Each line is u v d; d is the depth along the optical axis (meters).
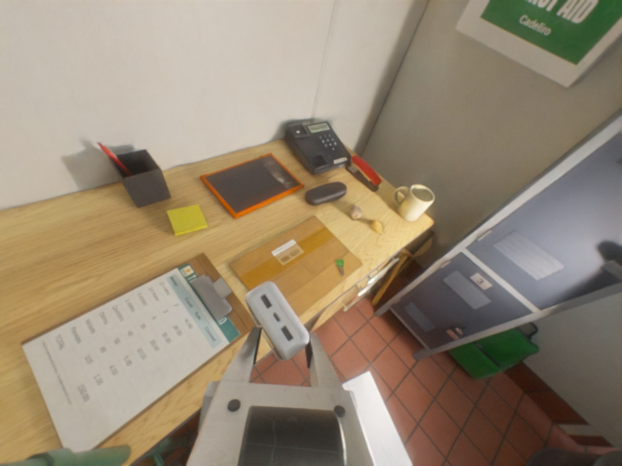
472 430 1.244
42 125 0.537
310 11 0.716
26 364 0.457
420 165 1.271
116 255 0.590
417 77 1.118
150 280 0.571
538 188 0.667
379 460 0.589
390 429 0.626
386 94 1.233
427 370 1.352
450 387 1.331
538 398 1.364
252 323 0.565
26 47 0.457
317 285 0.651
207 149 0.807
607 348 1.048
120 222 0.637
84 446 0.414
